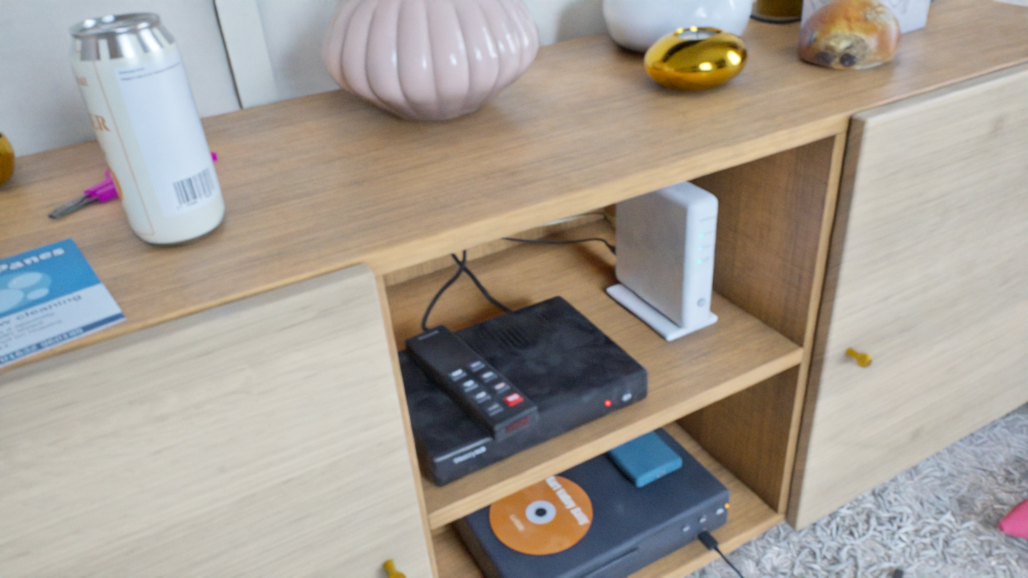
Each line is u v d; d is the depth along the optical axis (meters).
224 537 0.540
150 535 0.510
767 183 0.797
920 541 1.015
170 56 0.499
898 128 0.702
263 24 0.837
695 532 0.916
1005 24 0.900
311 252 0.531
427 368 0.752
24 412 0.435
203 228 0.550
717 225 0.890
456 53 0.660
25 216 0.614
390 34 0.658
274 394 0.509
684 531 0.899
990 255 0.885
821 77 0.780
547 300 0.862
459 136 0.704
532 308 0.850
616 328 0.877
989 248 0.877
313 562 0.590
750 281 0.868
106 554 0.500
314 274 0.508
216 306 0.485
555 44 0.955
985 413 1.070
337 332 0.511
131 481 0.486
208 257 0.534
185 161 0.523
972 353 0.971
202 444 0.499
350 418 0.547
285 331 0.492
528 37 0.707
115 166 0.515
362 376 0.536
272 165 0.673
